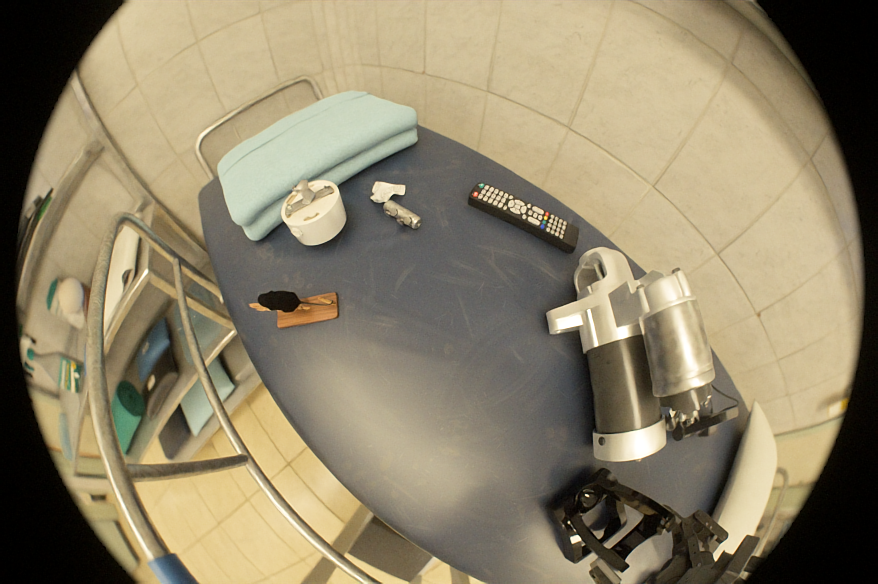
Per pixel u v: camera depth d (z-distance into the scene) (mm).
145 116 183
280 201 325
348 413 240
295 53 436
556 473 209
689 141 202
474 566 152
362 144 358
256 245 335
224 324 514
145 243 273
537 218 349
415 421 242
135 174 248
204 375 186
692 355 118
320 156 321
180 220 484
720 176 185
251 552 449
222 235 345
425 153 444
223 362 808
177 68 176
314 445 218
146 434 315
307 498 705
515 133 467
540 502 192
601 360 219
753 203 146
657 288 161
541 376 266
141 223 167
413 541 172
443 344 282
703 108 144
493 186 407
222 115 409
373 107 390
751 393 237
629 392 182
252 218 291
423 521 185
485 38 317
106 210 194
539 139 437
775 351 157
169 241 477
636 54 169
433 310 301
